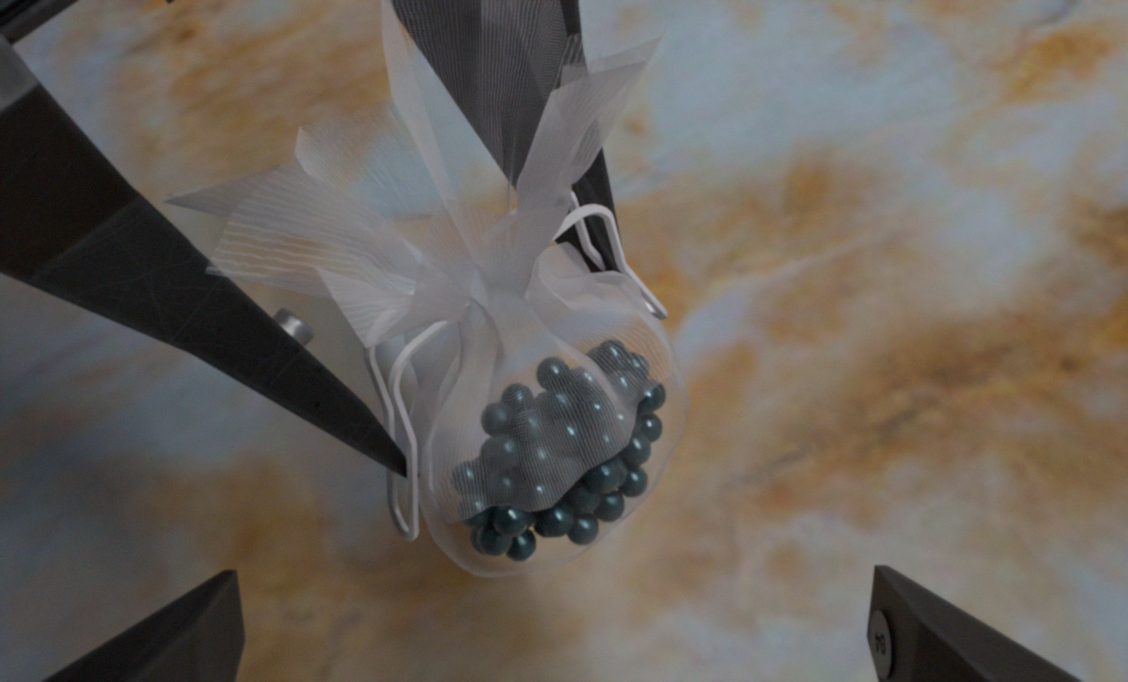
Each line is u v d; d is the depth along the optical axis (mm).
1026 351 267
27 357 267
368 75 316
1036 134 304
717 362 266
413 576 238
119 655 100
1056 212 290
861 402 260
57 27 327
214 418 259
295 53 321
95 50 322
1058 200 292
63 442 255
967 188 294
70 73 317
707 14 329
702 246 284
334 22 327
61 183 112
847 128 305
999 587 237
